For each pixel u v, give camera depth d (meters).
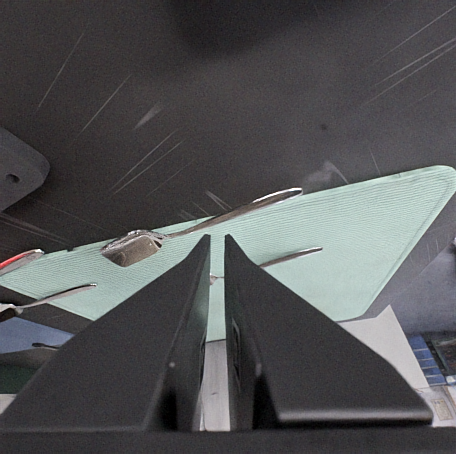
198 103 0.112
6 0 0.079
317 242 0.216
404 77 0.111
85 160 0.130
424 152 0.148
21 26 0.085
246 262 0.075
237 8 0.086
